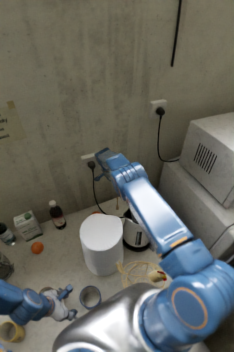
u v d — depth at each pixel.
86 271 0.853
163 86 0.866
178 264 0.333
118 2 0.567
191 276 0.309
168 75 0.837
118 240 0.697
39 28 0.536
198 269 0.320
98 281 0.821
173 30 0.703
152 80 0.823
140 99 0.864
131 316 0.418
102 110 0.824
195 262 0.326
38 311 0.429
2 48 0.529
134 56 0.720
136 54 0.717
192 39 0.758
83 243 0.687
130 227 0.838
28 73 0.612
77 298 0.767
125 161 0.572
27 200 0.985
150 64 0.768
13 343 0.621
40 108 0.709
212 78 0.947
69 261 0.888
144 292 0.470
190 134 0.944
